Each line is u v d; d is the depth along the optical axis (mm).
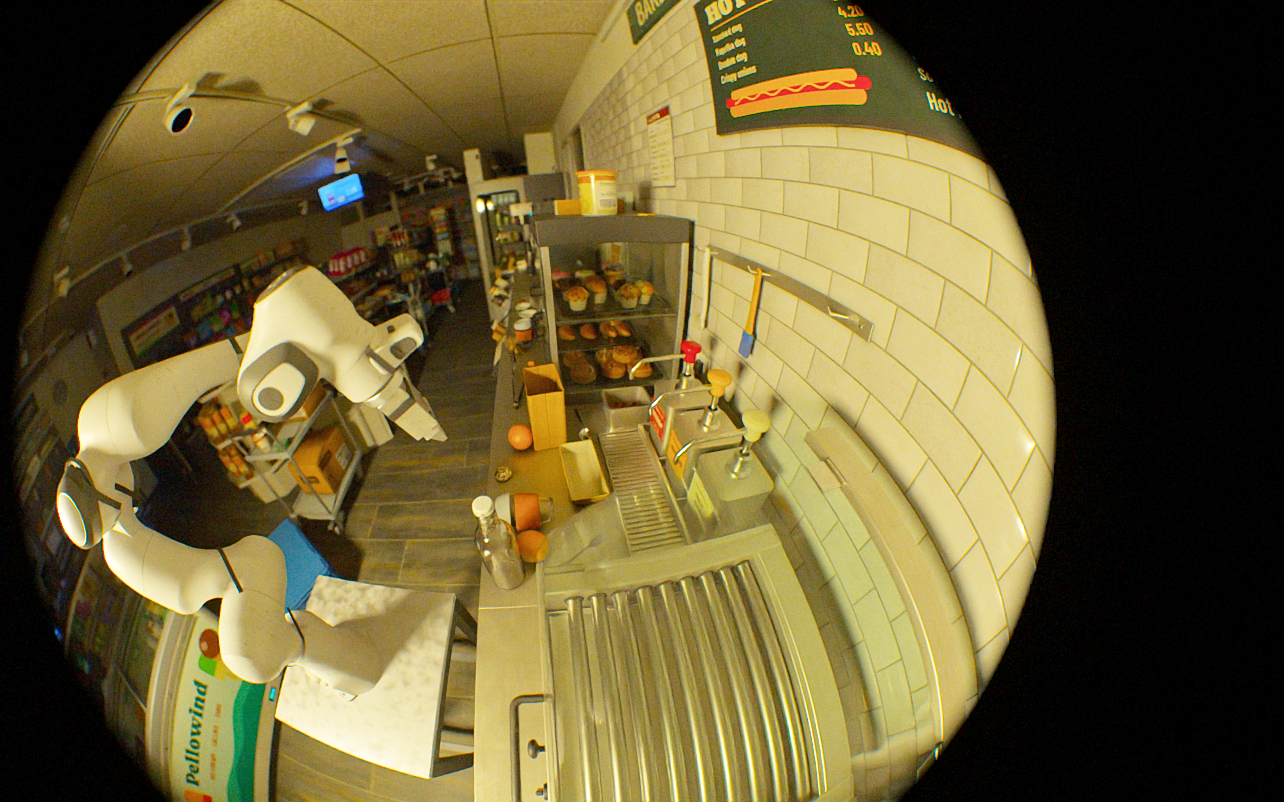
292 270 253
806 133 260
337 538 1861
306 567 1336
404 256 3999
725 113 423
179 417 249
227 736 434
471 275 7153
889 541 172
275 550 397
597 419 1044
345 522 1969
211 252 2667
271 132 1012
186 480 2229
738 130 417
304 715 395
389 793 652
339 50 556
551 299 891
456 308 5478
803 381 494
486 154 4265
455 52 918
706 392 773
